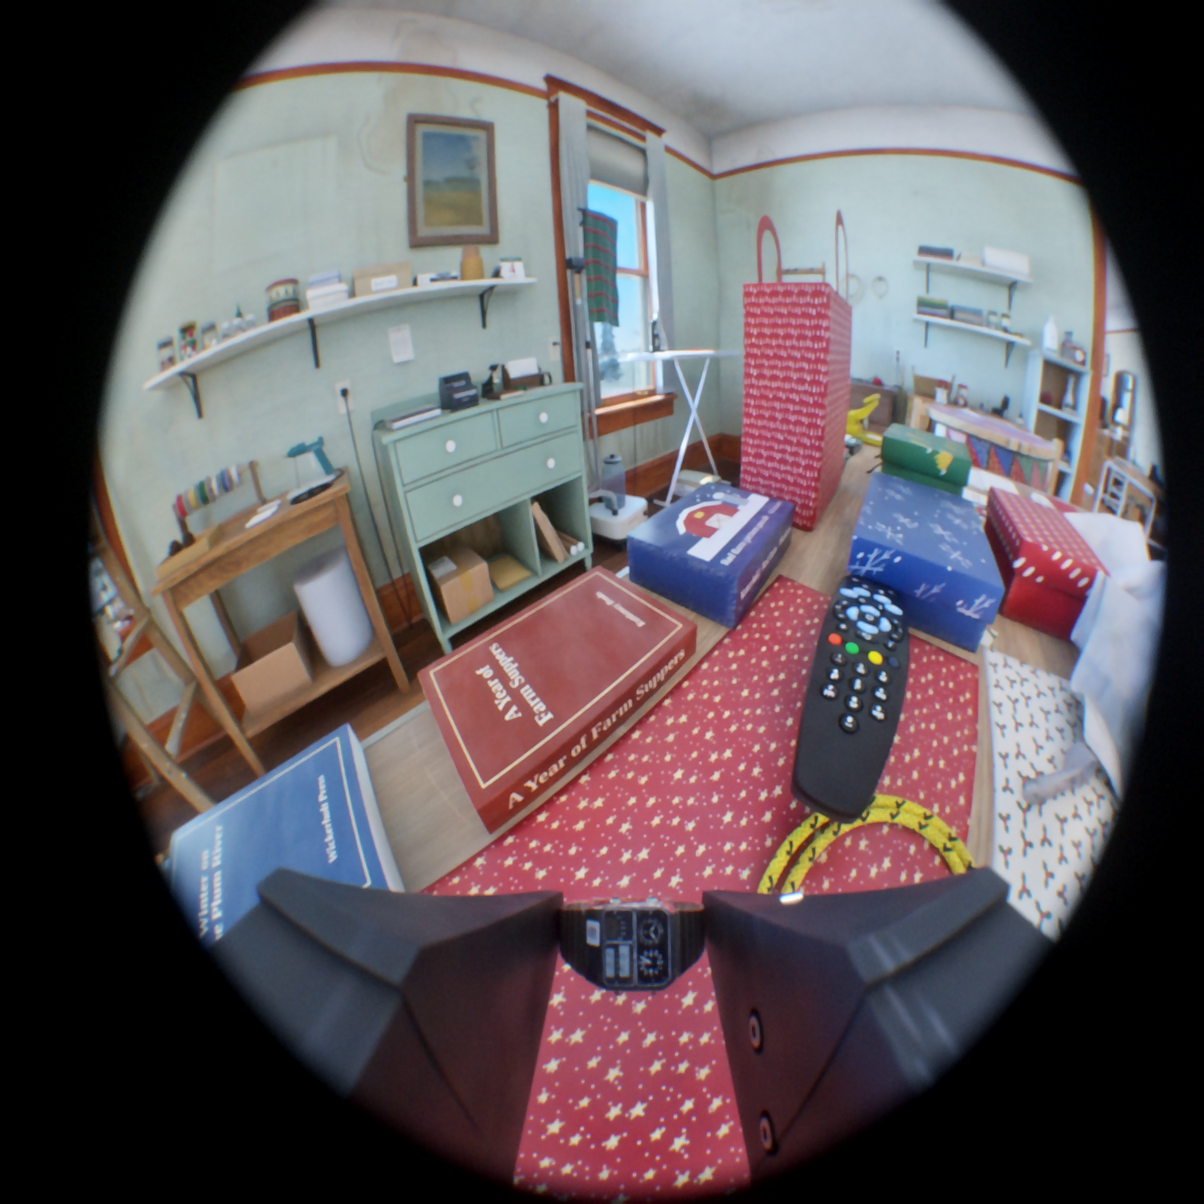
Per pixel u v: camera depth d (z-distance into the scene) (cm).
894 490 32.1
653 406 253.0
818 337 30.4
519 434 136.9
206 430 69.2
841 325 35.3
